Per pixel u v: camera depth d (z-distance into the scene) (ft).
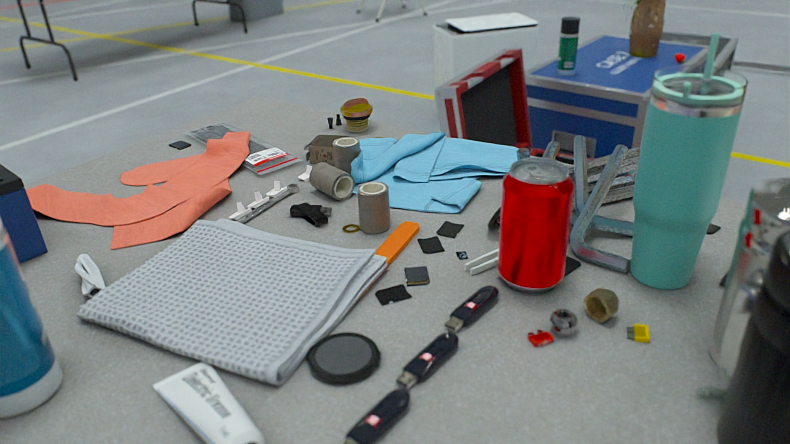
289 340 1.796
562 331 1.812
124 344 1.872
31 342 1.600
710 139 1.716
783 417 1.261
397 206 2.557
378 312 1.963
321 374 1.695
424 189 2.675
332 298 1.953
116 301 1.989
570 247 2.252
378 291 2.050
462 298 2.010
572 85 7.162
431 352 1.747
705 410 1.564
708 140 1.718
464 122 6.342
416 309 1.969
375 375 1.719
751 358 1.309
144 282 2.087
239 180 2.852
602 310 1.904
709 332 1.820
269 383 1.707
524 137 7.408
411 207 2.546
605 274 2.096
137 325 1.867
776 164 8.377
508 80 7.147
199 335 1.834
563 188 1.843
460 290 2.049
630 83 7.114
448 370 1.725
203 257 2.210
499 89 6.967
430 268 2.168
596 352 1.765
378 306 1.990
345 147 2.714
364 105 3.295
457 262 2.194
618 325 1.864
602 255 2.120
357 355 1.757
